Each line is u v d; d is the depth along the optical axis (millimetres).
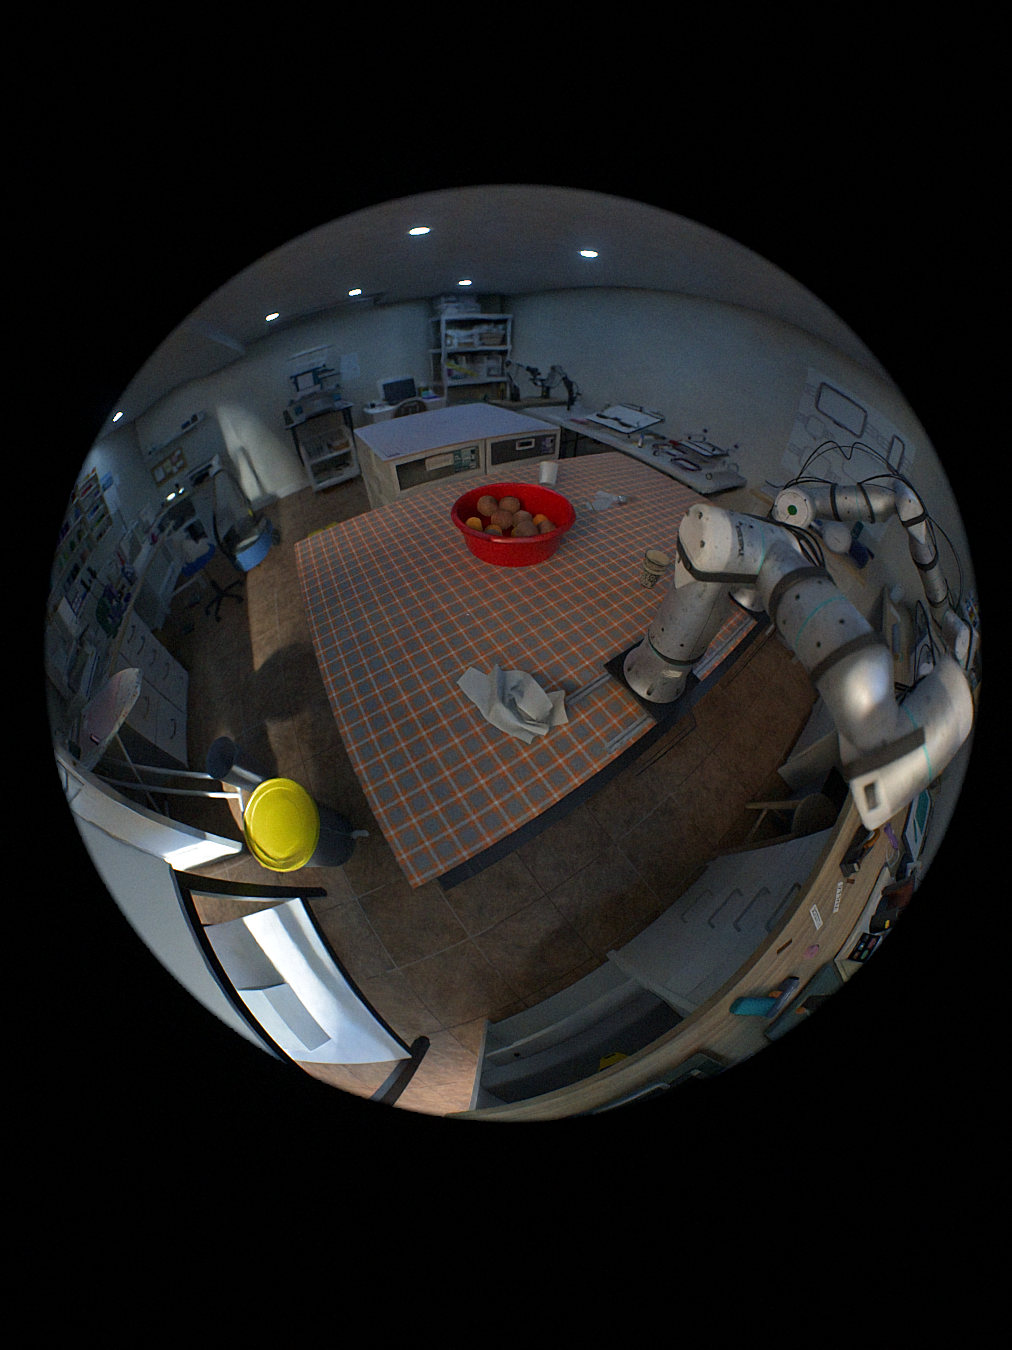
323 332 1824
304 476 3020
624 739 631
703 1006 243
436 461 1343
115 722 419
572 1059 291
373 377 2604
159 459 1508
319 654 770
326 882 953
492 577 949
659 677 635
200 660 1574
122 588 976
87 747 320
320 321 1686
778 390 1107
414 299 2002
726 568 395
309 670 1565
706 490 1475
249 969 468
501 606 877
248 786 1048
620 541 1091
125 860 156
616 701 707
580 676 746
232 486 2476
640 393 2045
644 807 1191
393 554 1023
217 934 515
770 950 270
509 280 1550
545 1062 298
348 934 831
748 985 233
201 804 1033
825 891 309
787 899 378
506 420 1621
